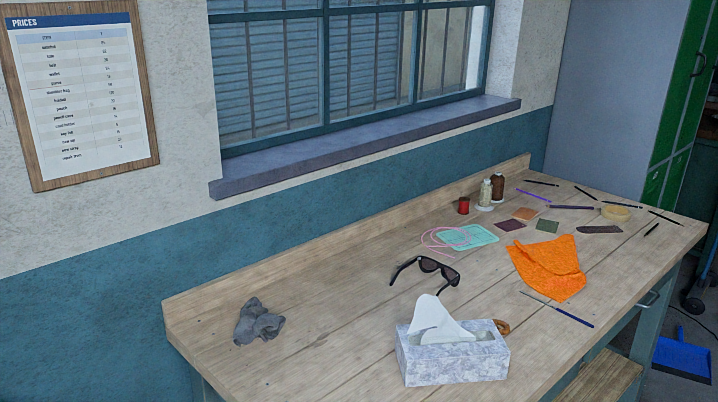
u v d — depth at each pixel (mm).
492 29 2123
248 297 1448
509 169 2276
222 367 1199
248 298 1443
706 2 2065
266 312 1313
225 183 1294
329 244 1631
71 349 1183
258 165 1402
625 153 2243
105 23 1012
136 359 1308
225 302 1416
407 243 1743
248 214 1409
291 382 1161
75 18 974
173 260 1294
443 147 1931
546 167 2526
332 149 1532
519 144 2319
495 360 1156
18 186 1009
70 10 965
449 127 1867
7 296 1056
